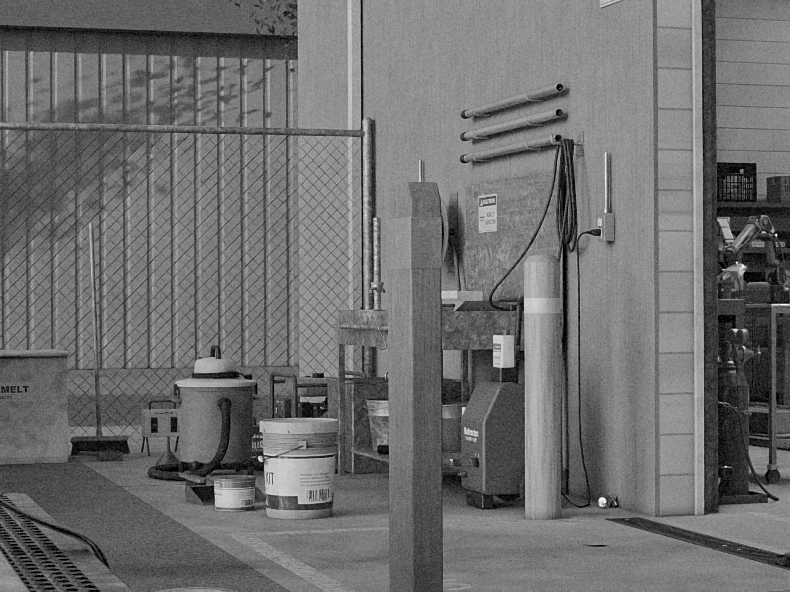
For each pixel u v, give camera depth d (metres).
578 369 7.594
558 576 5.693
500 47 8.838
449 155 9.560
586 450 7.871
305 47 12.369
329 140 11.799
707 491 7.375
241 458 8.918
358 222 11.054
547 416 7.154
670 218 7.245
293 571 5.822
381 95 10.707
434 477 2.093
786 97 13.463
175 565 5.968
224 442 8.701
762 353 13.400
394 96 10.466
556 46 8.167
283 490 7.216
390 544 2.162
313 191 12.185
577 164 7.949
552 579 5.633
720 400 7.691
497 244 8.806
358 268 11.054
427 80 9.898
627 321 7.465
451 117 9.526
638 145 7.356
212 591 2.110
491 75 8.958
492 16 8.940
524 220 8.467
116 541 6.566
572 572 5.774
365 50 11.015
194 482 8.127
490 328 7.945
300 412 10.134
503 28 8.797
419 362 2.088
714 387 7.371
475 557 6.122
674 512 7.249
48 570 1.496
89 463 9.706
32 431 9.700
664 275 7.237
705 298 7.373
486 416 7.475
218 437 8.854
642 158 7.321
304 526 6.981
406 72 10.250
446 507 7.593
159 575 5.752
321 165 11.989
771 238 8.589
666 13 7.242
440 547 2.095
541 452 7.154
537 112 8.388
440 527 2.095
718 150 13.296
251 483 7.515
